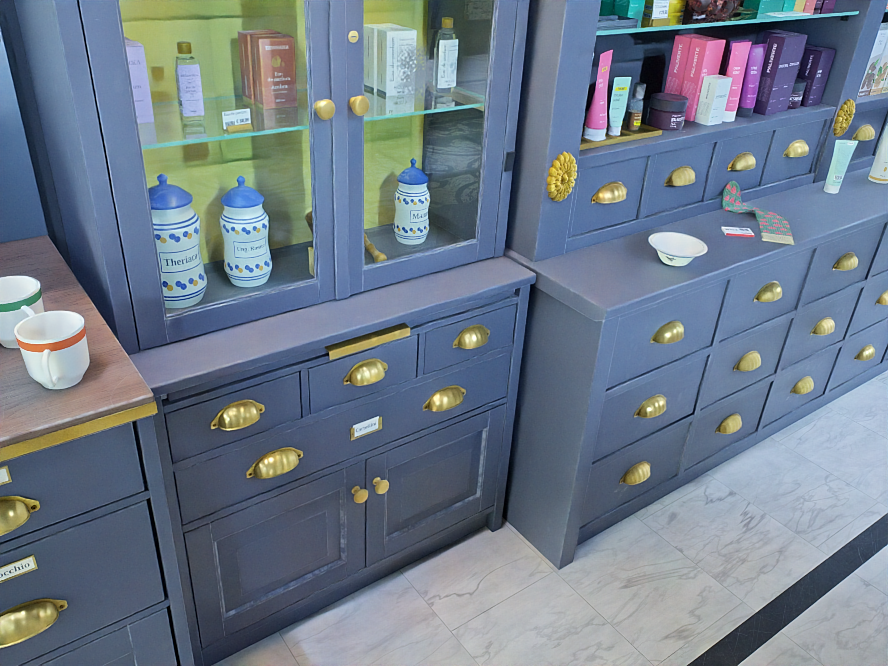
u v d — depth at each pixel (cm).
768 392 226.7
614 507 200.4
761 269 191.2
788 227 198.1
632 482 195.6
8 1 124.1
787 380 231.5
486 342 166.0
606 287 162.9
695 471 226.6
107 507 107.1
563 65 151.1
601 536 206.0
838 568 200.8
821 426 255.7
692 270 172.8
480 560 196.4
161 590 119.5
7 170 132.7
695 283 169.9
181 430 132.0
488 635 176.7
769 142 210.1
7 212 135.6
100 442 101.9
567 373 171.8
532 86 157.7
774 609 187.9
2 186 133.4
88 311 117.8
